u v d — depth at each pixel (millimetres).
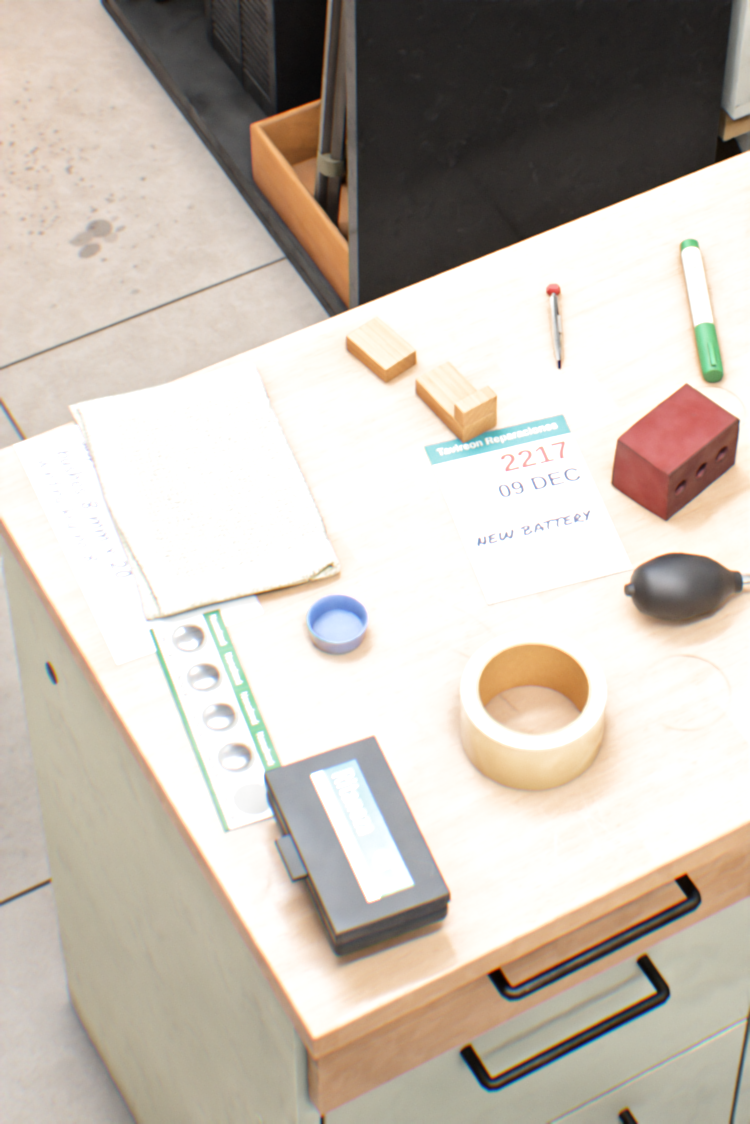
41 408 3147
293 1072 1969
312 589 2059
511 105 3063
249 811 1933
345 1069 1962
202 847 1915
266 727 1978
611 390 2195
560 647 1976
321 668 2014
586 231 2304
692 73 3189
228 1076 2167
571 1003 2125
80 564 2063
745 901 2168
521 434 2161
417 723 1988
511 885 1907
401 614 2048
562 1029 2147
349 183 3036
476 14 2940
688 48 3156
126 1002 2426
